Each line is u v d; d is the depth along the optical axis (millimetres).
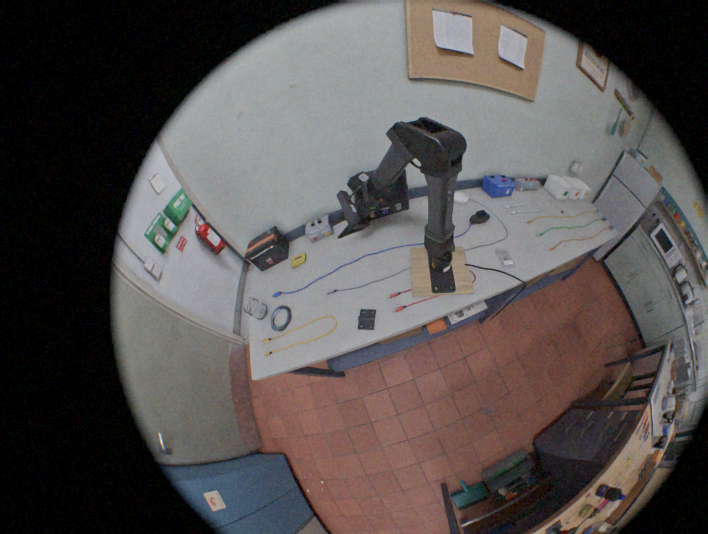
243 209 443
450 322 1177
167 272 441
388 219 712
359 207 510
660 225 546
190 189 202
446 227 406
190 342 587
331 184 573
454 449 943
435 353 1246
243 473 368
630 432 255
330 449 927
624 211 920
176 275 550
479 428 999
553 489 574
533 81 261
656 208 596
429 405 1089
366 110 365
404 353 1251
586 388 1018
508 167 757
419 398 1112
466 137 560
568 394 1026
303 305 548
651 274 819
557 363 1152
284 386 1118
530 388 1092
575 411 833
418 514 687
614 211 1053
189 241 696
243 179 352
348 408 1076
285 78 137
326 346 488
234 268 1412
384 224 698
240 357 1125
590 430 538
